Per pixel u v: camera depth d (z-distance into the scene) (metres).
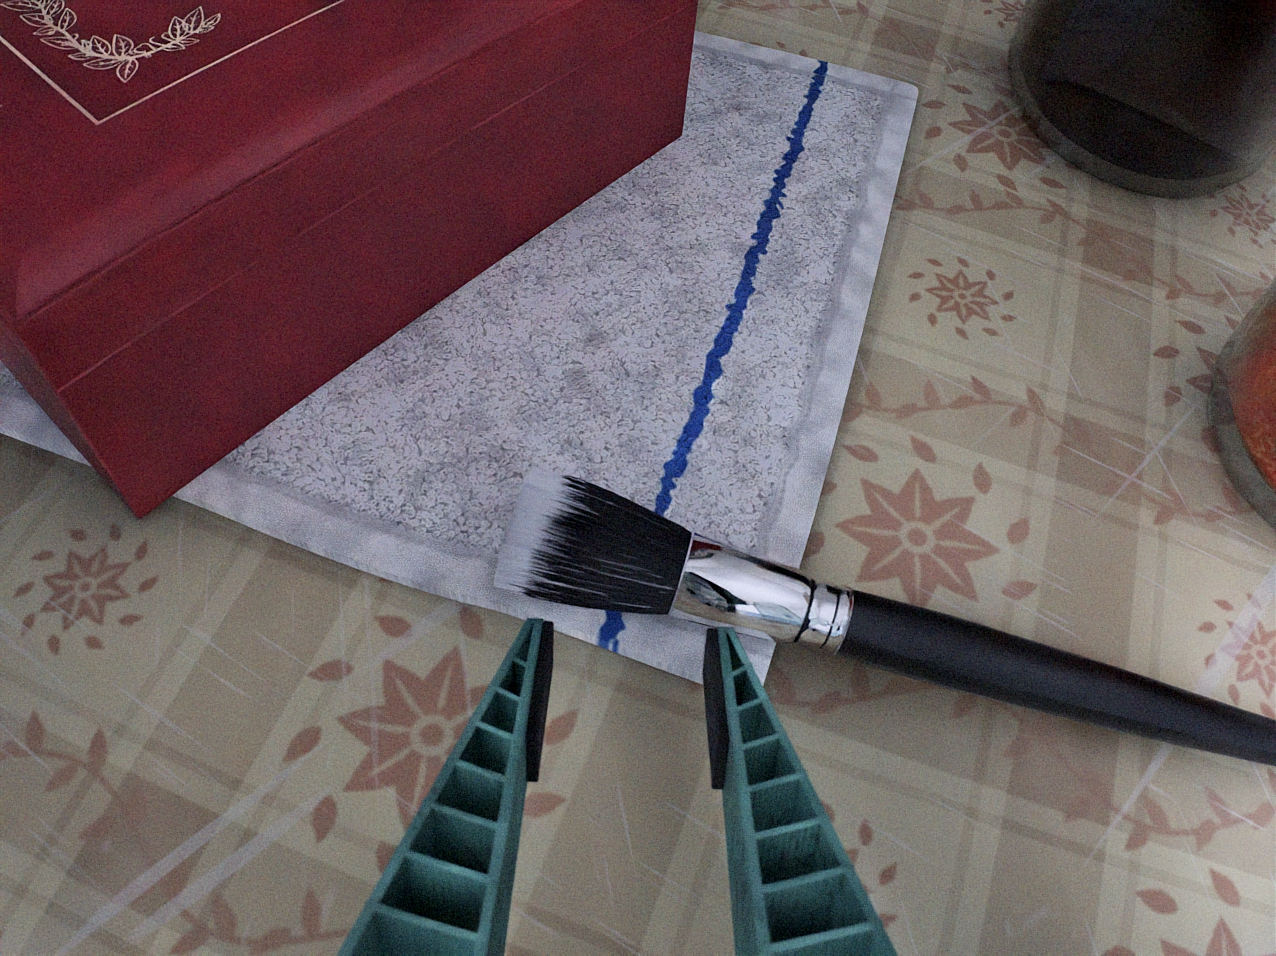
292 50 0.214
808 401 0.265
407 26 0.222
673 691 0.221
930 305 0.295
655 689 0.221
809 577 0.216
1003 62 0.374
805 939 0.119
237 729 0.209
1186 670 0.231
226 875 0.191
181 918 0.186
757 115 0.334
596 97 0.272
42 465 0.242
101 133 0.195
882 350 0.283
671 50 0.286
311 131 0.204
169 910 0.186
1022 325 0.293
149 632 0.219
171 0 0.224
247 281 0.212
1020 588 0.242
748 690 0.173
